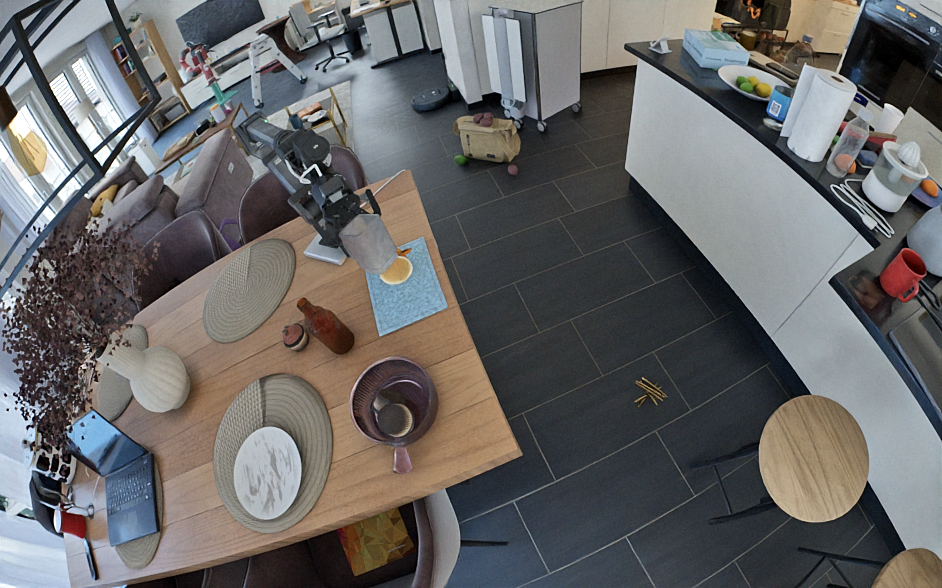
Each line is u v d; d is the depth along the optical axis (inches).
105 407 24.49
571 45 83.87
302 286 34.39
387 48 130.76
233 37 136.23
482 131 84.04
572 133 97.62
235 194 72.88
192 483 22.63
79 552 13.42
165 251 40.41
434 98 105.00
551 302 68.95
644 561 46.70
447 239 76.92
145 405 21.73
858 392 43.97
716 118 49.30
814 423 32.24
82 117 59.17
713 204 59.12
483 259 74.06
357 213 25.68
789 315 52.74
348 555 30.49
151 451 23.30
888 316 26.73
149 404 21.93
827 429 31.85
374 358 30.40
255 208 43.80
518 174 87.94
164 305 33.02
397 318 32.32
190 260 44.28
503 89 87.75
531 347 64.24
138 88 108.38
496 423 27.87
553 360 63.04
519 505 50.88
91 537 15.44
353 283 34.55
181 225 40.53
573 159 91.16
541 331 65.85
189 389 27.33
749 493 51.37
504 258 74.20
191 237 42.53
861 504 48.80
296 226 39.15
